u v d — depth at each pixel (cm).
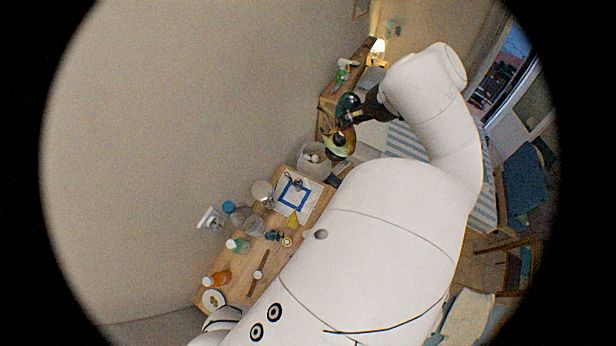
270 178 81.3
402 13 173.2
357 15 92.4
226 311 25.5
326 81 98.8
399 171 6.7
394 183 6.5
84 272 11.4
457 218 5.2
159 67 18.9
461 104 11.9
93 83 10.3
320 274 5.3
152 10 12.4
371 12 132.6
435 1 127.8
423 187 5.9
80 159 11.5
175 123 26.9
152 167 25.2
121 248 20.6
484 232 101.5
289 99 66.3
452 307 39.6
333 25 69.3
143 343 17.1
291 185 79.1
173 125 26.6
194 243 45.0
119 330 14.6
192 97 28.0
